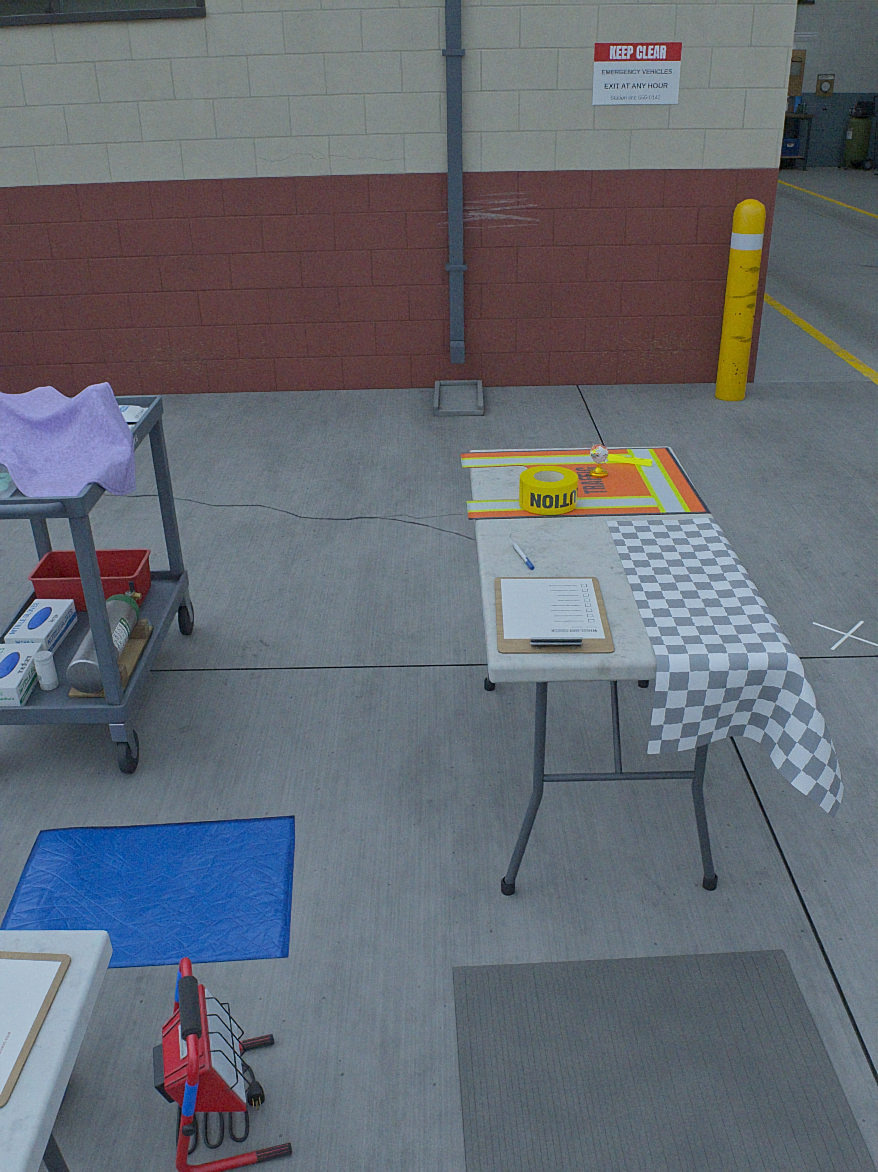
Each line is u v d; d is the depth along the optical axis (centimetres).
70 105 533.0
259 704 314.4
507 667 193.8
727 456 496.9
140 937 230.7
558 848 254.8
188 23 515.2
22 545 421.9
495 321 589.2
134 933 231.8
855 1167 177.7
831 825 259.6
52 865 250.7
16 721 273.3
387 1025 208.7
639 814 265.4
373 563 399.8
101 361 599.1
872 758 283.7
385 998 214.8
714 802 268.9
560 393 593.2
